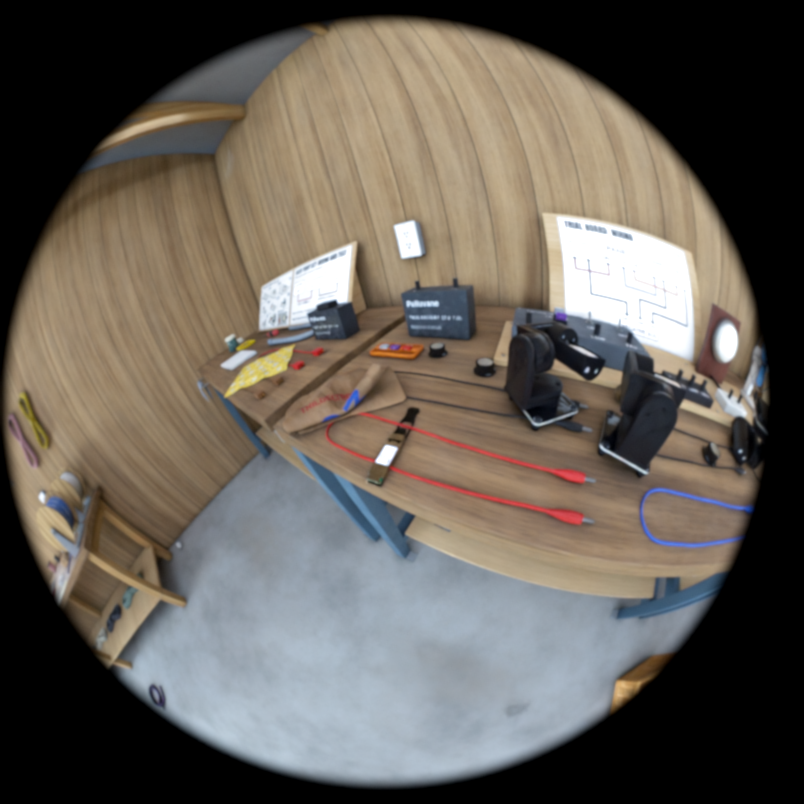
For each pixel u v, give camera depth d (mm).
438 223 519
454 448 225
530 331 184
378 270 750
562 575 406
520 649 344
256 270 1154
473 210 436
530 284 489
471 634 477
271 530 1052
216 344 1207
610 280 264
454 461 212
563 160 177
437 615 585
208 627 484
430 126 276
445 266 608
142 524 738
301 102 247
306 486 1287
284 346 734
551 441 192
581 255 293
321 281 811
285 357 617
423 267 651
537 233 380
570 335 179
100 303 394
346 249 704
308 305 883
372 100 231
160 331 837
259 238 943
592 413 197
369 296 854
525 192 316
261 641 497
